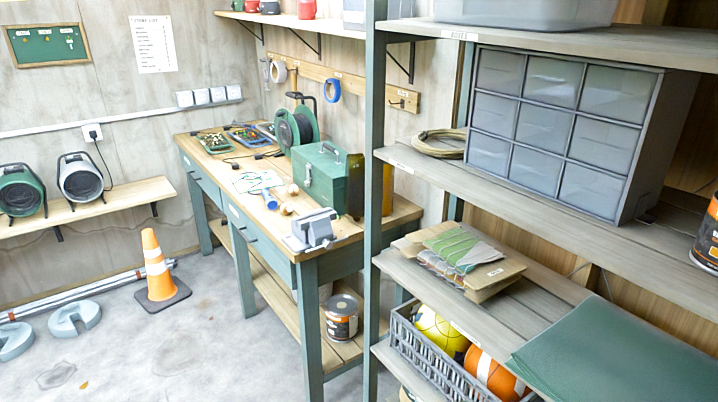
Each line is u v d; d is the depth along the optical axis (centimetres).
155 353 224.4
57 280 259.7
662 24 95.3
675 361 99.9
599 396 92.9
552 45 73.0
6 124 218.6
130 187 254.9
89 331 238.9
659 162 84.7
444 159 117.5
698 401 91.6
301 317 166.8
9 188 216.2
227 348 227.1
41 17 210.9
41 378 210.7
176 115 263.1
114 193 247.8
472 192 99.2
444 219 171.3
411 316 158.5
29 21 208.9
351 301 200.4
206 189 233.0
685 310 112.8
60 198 242.5
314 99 212.0
